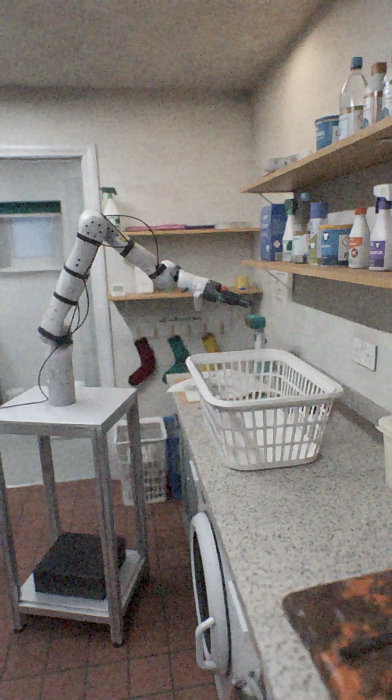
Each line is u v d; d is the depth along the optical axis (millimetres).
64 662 1695
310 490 1125
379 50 1345
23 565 2223
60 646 1764
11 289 4104
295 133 2012
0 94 2412
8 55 2017
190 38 1917
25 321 4186
